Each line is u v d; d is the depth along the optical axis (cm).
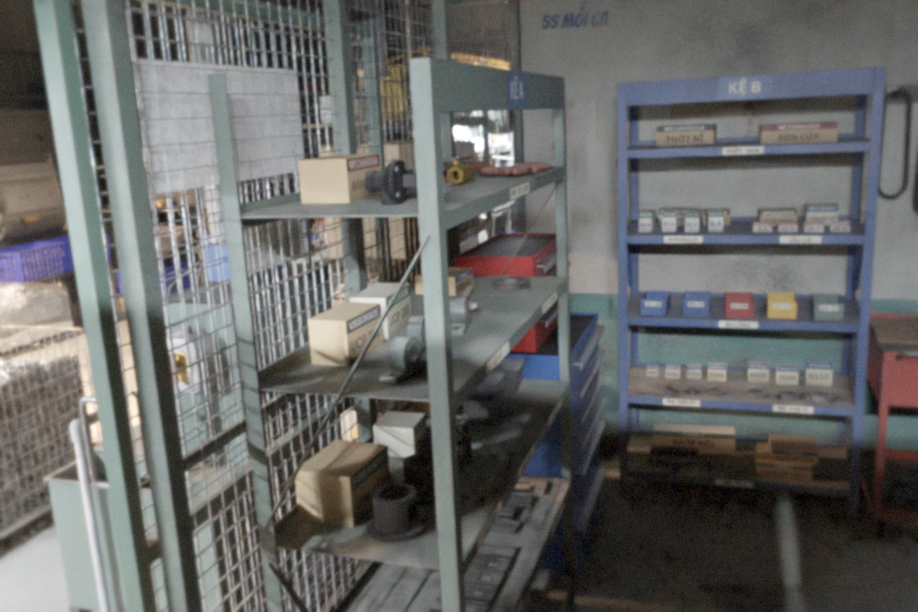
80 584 246.0
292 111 213.1
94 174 153.4
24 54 1124.9
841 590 315.6
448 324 165.4
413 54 1549.4
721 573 331.1
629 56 401.3
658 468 397.2
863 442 407.8
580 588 325.6
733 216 403.0
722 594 316.9
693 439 417.0
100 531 238.5
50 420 395.8
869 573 325.9
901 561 333.2
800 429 415.9
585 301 435.8
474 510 201.7
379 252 279.5
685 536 360.9
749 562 338.0
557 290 268.7
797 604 308.3
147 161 167.0
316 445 280.3
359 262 241.7
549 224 432.5
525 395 281.9
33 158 871.6
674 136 382.5
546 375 303.7
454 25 1477.0
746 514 377.4
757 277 405.9
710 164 400.9
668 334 425.9
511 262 302.3
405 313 229.1
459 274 268.2
